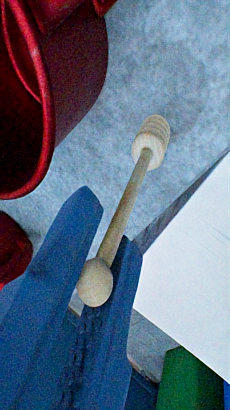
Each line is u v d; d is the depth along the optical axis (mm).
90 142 177
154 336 1761
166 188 174
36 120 163
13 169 124
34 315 57
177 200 349
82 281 73
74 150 186
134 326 1790
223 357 432
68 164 195
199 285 366
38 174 98
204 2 117
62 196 216
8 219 253
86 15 111
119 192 191
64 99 98
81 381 66
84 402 61
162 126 144
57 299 63
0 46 157
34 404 1537
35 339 56
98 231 222
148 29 130
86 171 192
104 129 168
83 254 75
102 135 171
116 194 193
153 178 173
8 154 134
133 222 201
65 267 68
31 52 73
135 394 1934
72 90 103
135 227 203
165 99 144
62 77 93
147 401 1966
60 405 67
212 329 406
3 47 159
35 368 54
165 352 1815
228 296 356
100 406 62
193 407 1363
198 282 364
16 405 50
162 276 385
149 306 437
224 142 144
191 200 299
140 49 136
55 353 1730
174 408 1443
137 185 111
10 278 208
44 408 1557
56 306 62
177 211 318
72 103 107
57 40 89
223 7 116
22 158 132
